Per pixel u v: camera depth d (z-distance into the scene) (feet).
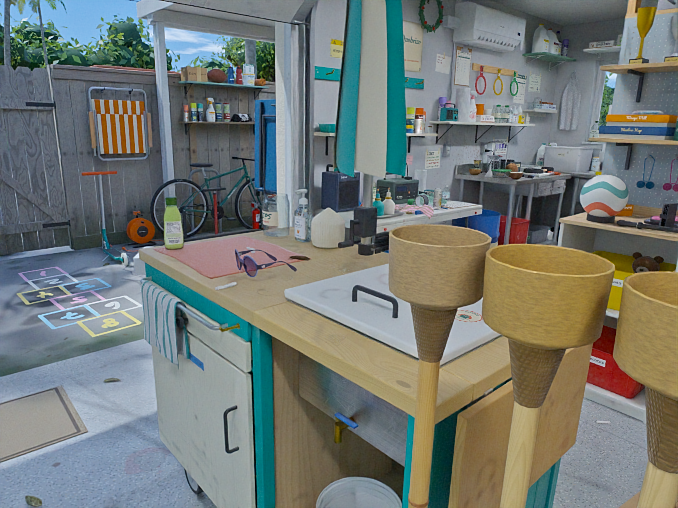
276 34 10.479
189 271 4.446
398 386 2.557
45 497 5.709
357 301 3.518
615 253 8.475
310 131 10.471
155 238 18.379
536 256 1.587
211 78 18.076
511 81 15.914
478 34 13.257
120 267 14.784
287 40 10.140
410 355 2.883
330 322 3.367
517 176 13.531
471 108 13.988
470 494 2.686
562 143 18.109
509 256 1.581
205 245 5.374
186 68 17.221
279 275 4.384
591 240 8.787
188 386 4.682
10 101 14.509
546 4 14.504
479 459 2.667
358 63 4.419
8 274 13.894
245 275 4.364
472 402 2.751
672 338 1.058
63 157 15.795
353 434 4.660
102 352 9.347
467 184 15.456
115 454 6.491
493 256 1.531
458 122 13.331
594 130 17.189
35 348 9.441
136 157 17.346
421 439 1.881
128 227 17.190
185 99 18.086
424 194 12.766
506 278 1.344
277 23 10.392
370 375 2.679
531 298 1.301
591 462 6.517
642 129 7.359
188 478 5.830
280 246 5.415
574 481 6.158
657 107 7.843
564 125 17.875
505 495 1.625
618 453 6.706
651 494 1.267
